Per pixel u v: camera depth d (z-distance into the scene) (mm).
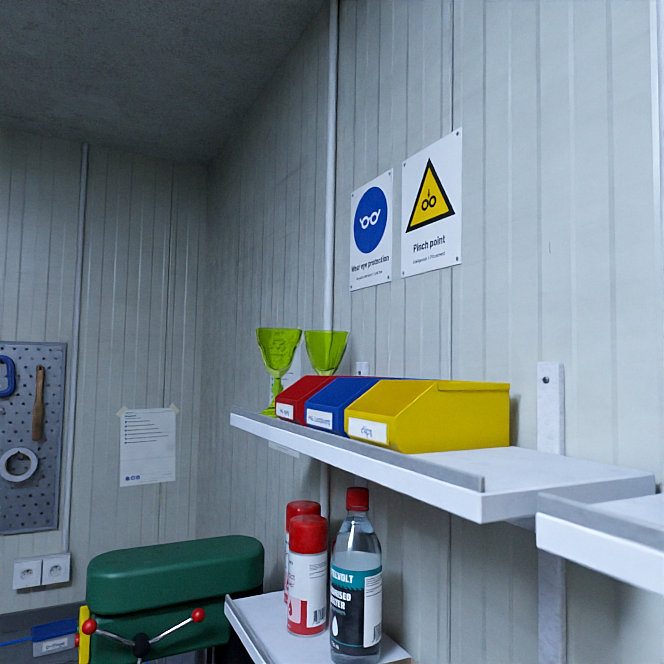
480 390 592
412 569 805
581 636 540
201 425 2129
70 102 1700
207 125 1845
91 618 969
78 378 1967
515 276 644
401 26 905
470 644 685
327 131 1160
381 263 924
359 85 1034
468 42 744
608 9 545
